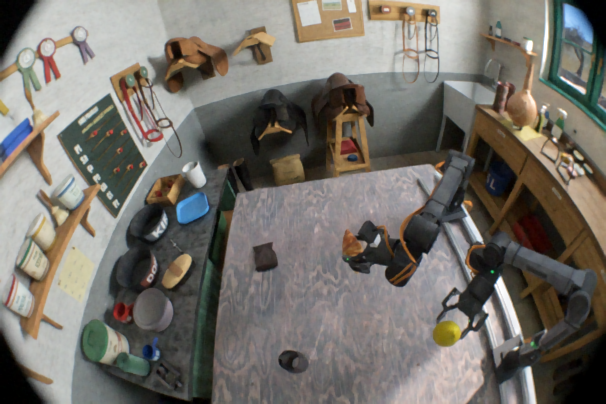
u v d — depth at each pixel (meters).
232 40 1.523
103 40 0.716
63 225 0.506
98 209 0.789
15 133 0.263
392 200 0.997
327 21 1.460
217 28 1.429
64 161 0.589
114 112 0.895
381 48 1.633
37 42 0.279
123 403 0.501
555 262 0.264
